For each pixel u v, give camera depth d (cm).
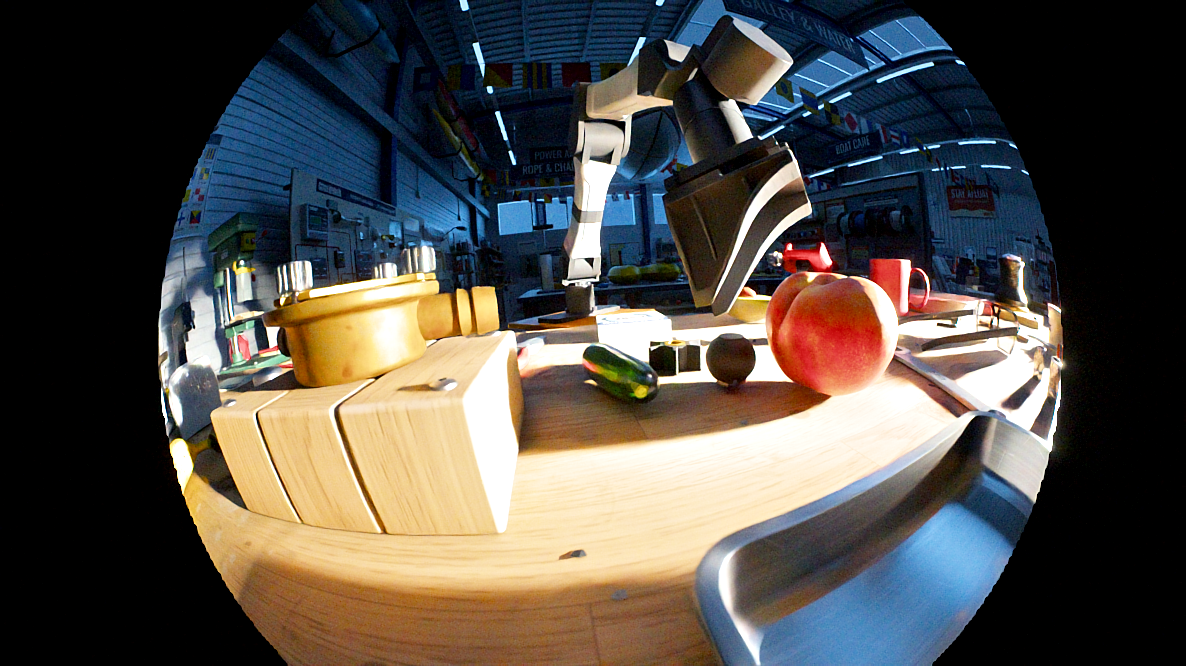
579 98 41.7
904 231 249.1
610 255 1073.5
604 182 52.8
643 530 10.4
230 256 74.5
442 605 7.0
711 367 21.9
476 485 9.7
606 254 1064.0
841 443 13.6
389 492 9.2
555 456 15.7
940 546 5.7
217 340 95.0
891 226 267.1
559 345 40.8
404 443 9.0
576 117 44.0
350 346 10.6
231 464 7.5
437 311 14.4
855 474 11.1
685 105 23.5
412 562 8.6
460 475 9.5
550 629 6.6
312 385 10.3
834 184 1153.3
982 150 416.7
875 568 6.3
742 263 24.4
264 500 8.2
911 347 26.7
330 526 9.0
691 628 6.4
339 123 204.4
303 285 8.7
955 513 6.5
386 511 9.3
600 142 46.5
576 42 526.8
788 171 17.6
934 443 7.5
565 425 19.1
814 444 14.0
